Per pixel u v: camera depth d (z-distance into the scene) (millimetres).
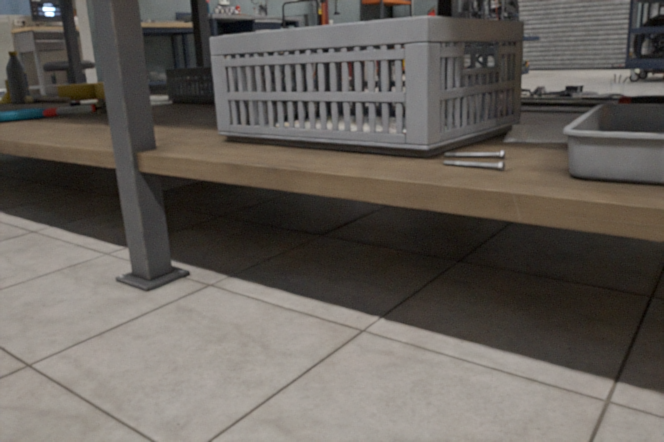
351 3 9476
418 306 800
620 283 842
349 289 870
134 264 932
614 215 472
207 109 1632
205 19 2334
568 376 609
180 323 781
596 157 533
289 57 792
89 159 954
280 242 1110
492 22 774
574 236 1063
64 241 1186
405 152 718
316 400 590
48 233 1246
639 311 749
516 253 989
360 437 528
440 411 561
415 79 672
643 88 4708
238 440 532
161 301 857
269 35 806
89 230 1254
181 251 1083
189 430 549
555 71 9005
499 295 822
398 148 723
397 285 876
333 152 781
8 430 558
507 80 895
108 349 716
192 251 1080
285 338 725
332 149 795
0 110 2141
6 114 1552
